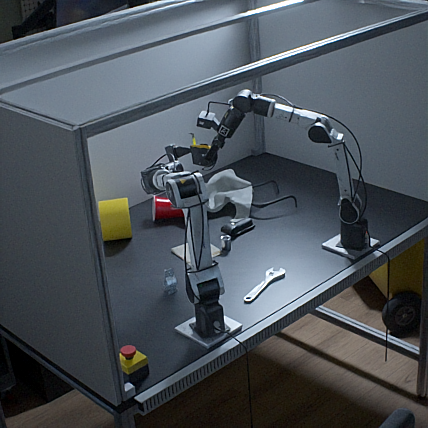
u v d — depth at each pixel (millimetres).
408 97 2929
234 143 3469
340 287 2589
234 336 2339
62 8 3336
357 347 3705
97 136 2970
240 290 2562
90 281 1946
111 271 2726
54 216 1967
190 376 2211
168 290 2592
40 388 3522
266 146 3559
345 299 4078
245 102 2604
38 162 1934
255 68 2115
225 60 3308
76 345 2127
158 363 2245
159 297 2558
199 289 2285
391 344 3347
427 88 2854
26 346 2397
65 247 1980
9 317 2399
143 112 1907
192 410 3390
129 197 3150
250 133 3520
